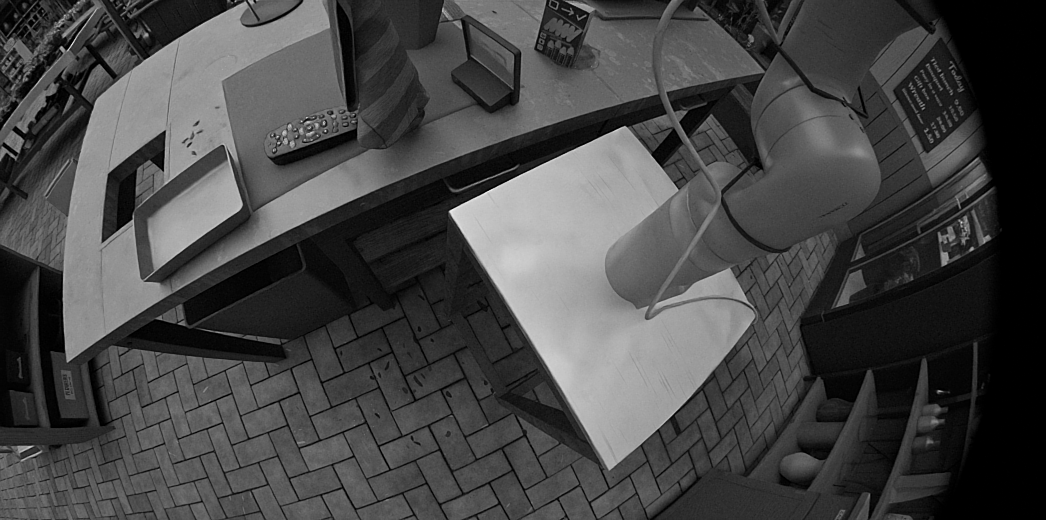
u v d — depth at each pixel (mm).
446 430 1128
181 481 1007
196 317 698
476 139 436
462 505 1036
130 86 532
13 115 903
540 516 1012
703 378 342
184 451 1056
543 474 1068
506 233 405
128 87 532
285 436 1109
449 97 460
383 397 1168
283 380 1178
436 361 1211
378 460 1091
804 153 103
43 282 949
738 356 1176
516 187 425
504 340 1232
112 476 958
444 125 444
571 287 383
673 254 259
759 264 1324
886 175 759
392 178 416
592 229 407
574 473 1064
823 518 287
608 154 446
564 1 385
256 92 479
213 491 1009
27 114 2186
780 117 120
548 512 1016
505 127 443
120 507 902
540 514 1014
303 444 1103
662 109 651
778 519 440
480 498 1043
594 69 494
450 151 429
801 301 1248
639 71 501
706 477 911
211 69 514
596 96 470
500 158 565
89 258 385
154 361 1178
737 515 600
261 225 397
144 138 463
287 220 399
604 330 367
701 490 858
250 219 400
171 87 508
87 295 364
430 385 1181
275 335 1057
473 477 1071
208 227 395
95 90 1943
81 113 1843
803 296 1256
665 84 494
